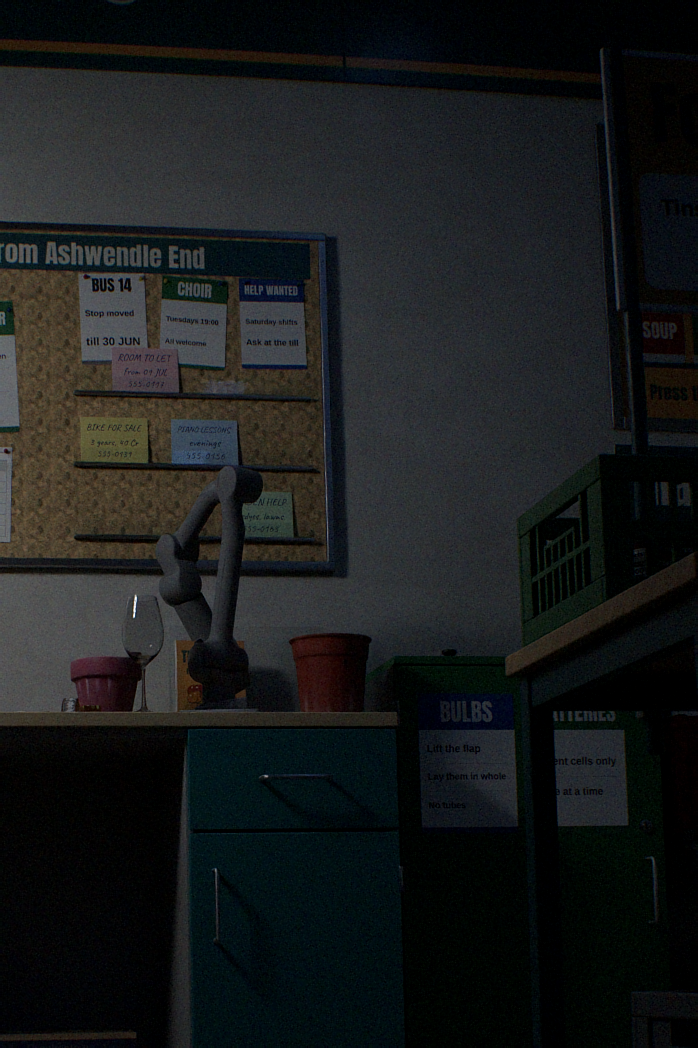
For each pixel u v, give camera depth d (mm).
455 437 4192
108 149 4162
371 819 3508
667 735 4101
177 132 4192
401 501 4152
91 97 4173
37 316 4066
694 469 2024
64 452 4034
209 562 4043
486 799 3716
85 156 4152
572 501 2108
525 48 4336
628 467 2012
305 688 3623
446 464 4180
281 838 3478
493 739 3735
